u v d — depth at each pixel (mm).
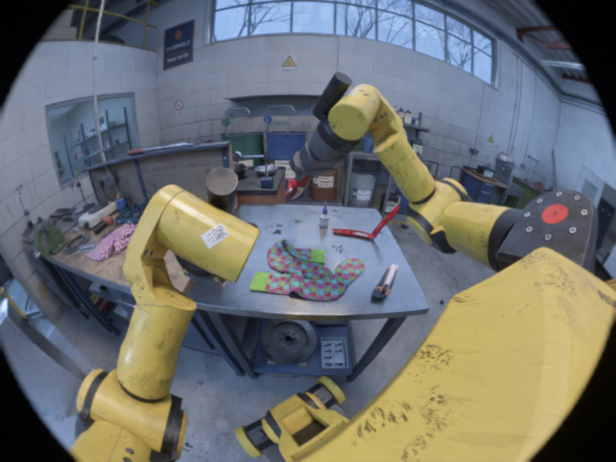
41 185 701
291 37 1886
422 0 1258
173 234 163
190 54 1915
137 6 1012
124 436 60
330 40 1898
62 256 492
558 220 70
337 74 254
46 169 732
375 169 2938
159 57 1848
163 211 166
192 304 188
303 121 2587
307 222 816
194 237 166
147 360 129
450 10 1215
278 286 513
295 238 718
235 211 926
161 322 143
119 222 753
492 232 169
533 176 2553
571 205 60
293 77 2232
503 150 2428
